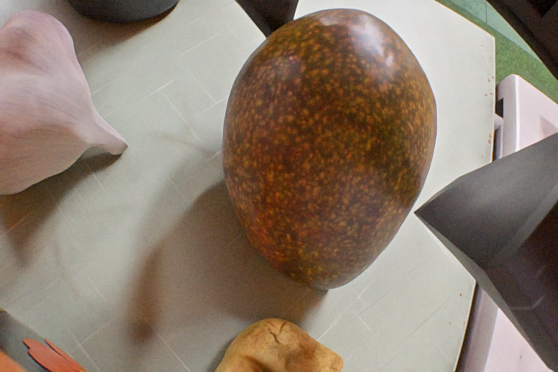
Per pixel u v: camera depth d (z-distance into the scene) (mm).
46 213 145
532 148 82
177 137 169
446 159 199
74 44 174
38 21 115
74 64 128
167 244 153
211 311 148
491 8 1803
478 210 75
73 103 123
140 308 142
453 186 108
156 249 151
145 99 172
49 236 142
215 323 147
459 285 176
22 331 68
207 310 148
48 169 129
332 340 154
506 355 154
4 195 142
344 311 159
